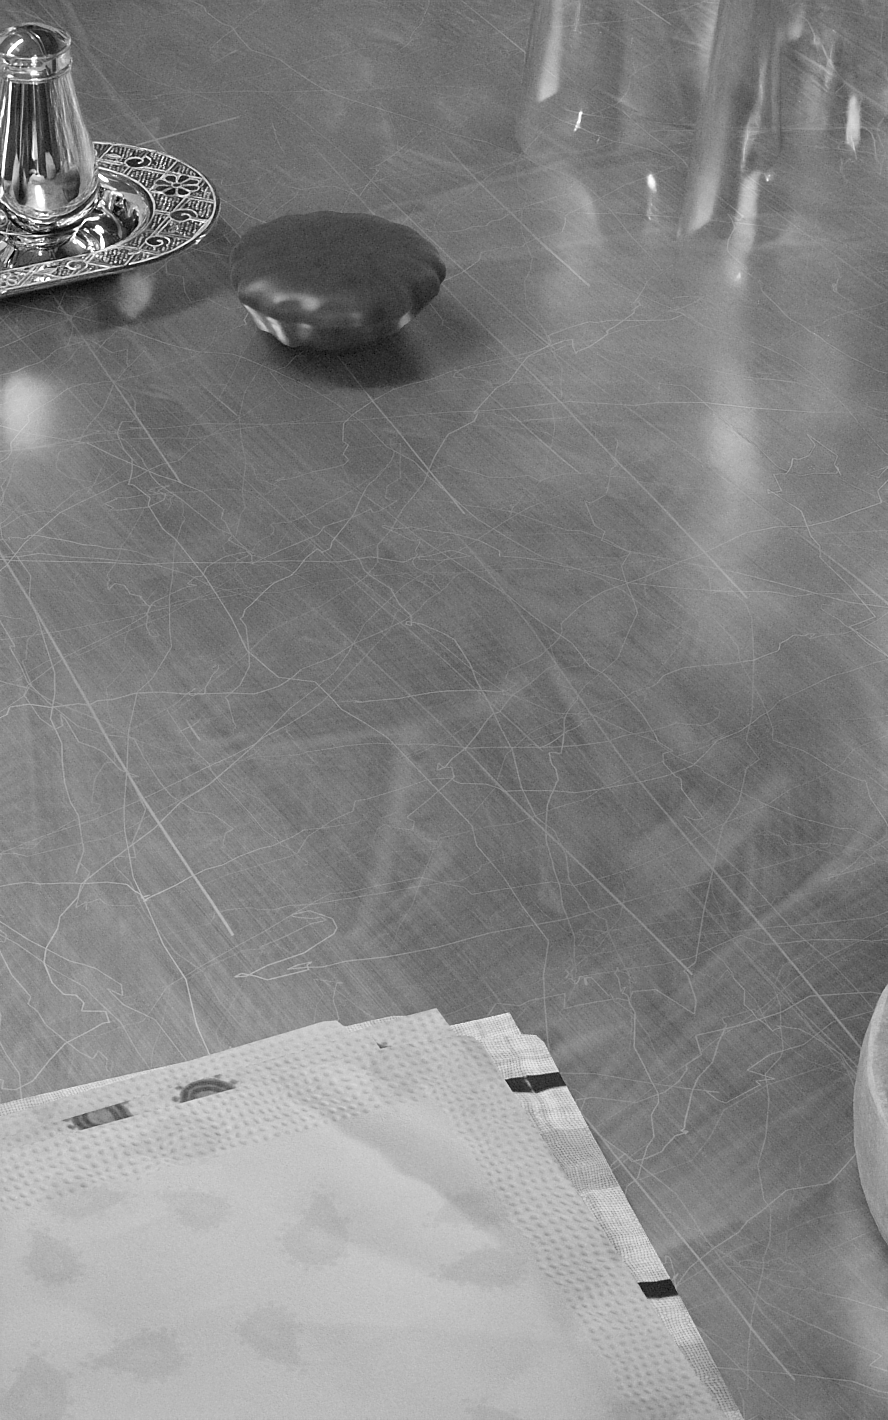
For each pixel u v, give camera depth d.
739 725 0.790
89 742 0.776
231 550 0.843
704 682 0.803
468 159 1.024
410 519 0.857
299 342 0.913
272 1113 0.664
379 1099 0.668
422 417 0.898
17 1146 0.655
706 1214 0.656
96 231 0.976
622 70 1.081
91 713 0.785
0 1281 0.623
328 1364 0.609
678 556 0.848
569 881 0.740
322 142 1.031
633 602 0.830
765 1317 0.634
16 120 0.922
